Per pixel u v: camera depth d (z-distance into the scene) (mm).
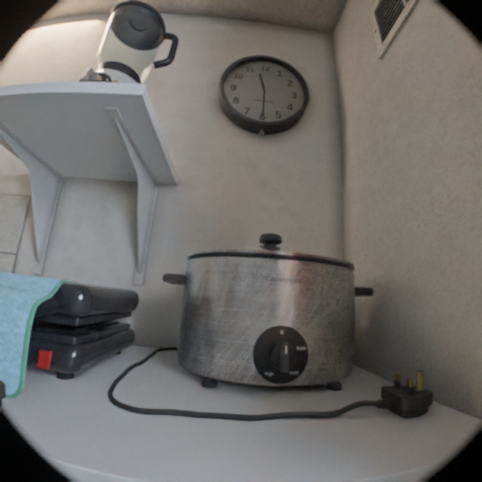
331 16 765
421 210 388
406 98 434
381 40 505
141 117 395
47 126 416
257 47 780
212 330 343
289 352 312
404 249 423
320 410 274
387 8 481
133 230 612
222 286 352
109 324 439
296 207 665
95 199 621
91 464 142
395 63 466
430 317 347
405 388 277
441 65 343
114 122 402
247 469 162
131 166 557
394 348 418
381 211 501
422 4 364
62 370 276
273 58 721
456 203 319
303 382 323
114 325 438
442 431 206
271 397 310
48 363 269
